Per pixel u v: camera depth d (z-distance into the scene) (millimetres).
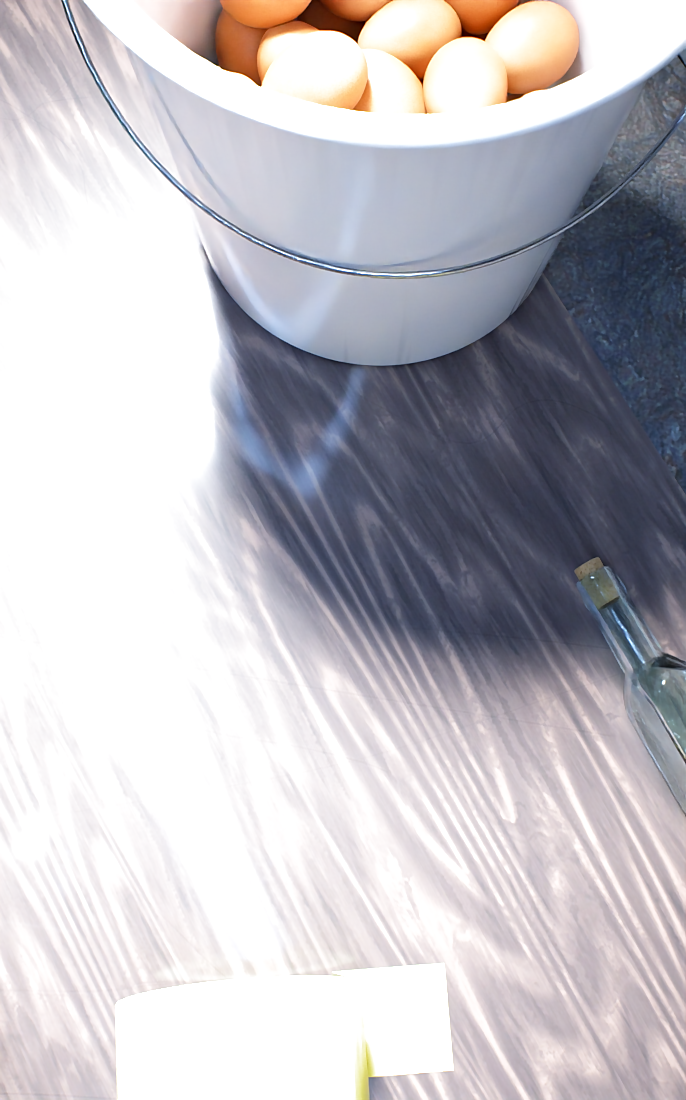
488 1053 562
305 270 531
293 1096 458
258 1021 461
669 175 682
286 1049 462
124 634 609
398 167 424
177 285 658
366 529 625
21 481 628
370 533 624
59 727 597
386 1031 563
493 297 586
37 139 679
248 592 615
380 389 644
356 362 641
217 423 638
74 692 601
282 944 572
